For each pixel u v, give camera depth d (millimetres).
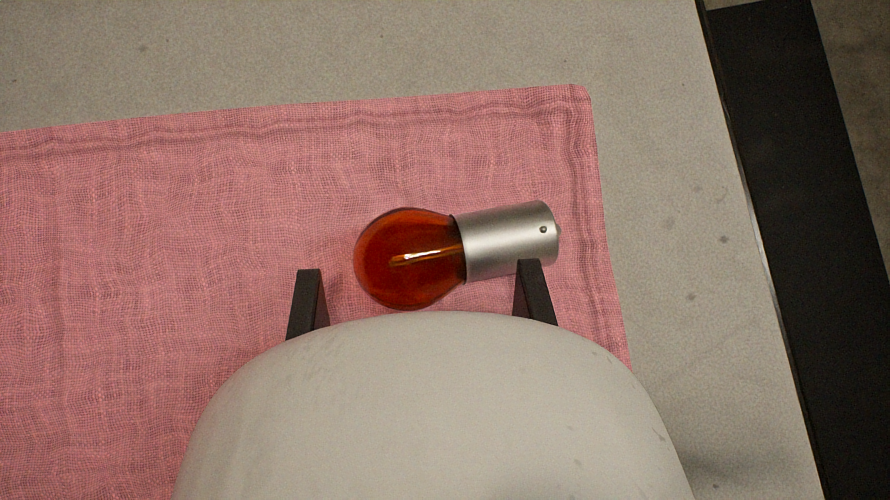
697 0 157
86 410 138
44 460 136
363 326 86
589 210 148
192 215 144
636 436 78
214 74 149
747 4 1100
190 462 81
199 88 148
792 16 1101
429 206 146
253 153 146
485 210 134
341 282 143
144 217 143
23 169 144
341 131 148
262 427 75
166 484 137
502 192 148
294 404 76
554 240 131
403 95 151
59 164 144
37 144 144
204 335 141
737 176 152
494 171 148
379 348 81
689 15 156
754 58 1089
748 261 150
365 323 87
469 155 148
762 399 147
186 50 149
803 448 146
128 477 137
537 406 74
